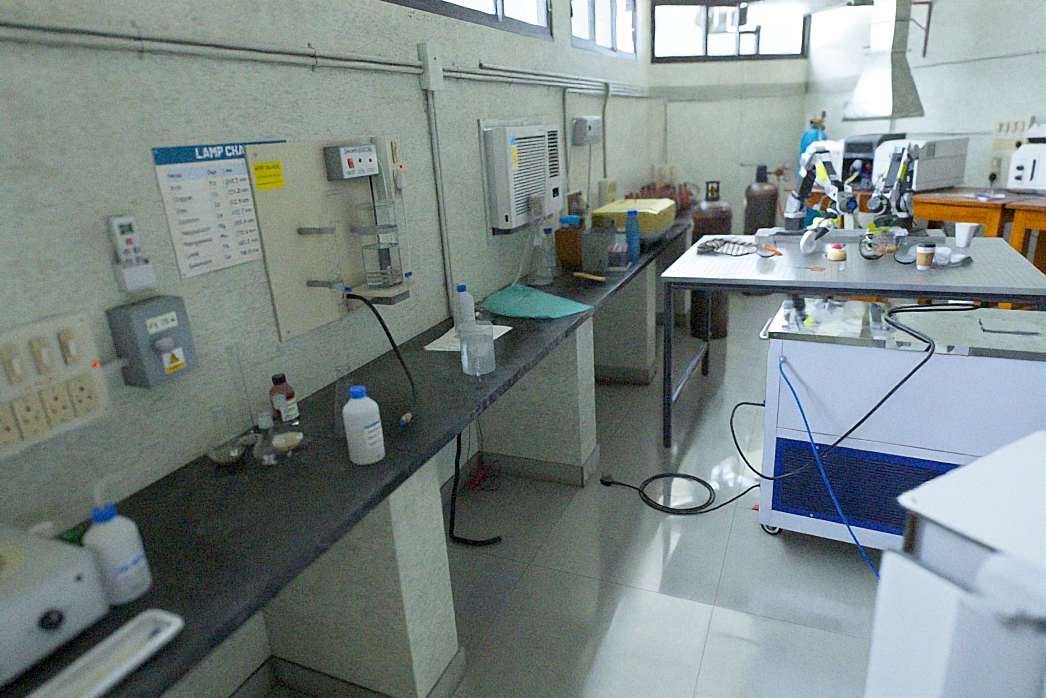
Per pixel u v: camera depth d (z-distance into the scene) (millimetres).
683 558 2331
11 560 1018
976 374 1836
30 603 955
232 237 1653
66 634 1006
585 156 4094
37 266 1245
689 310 4984
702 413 3458
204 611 1066
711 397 3646
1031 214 3711
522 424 2865
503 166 2829
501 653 1965
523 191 2981
